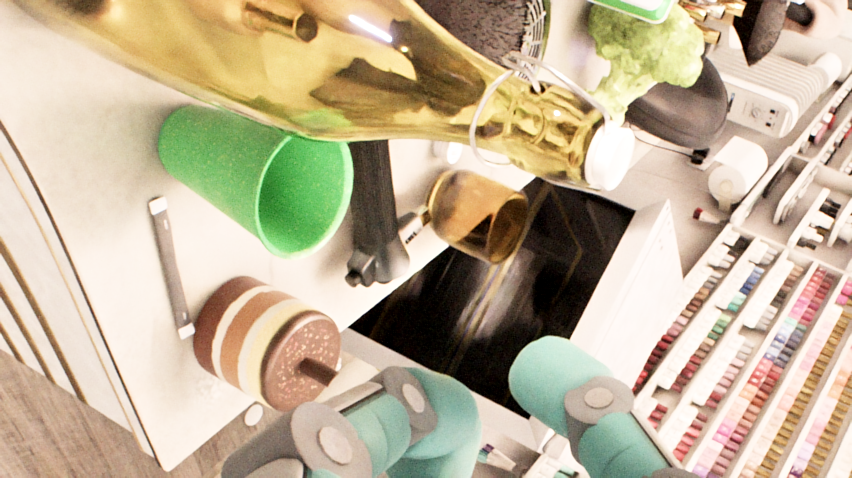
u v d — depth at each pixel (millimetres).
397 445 147
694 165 3195
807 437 2205
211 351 563
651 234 1271
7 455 1319
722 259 2729
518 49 510
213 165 434
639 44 831
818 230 2963
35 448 1367
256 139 425
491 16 459
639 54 839
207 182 442
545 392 176
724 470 2082
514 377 183
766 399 2290
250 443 124
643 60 846
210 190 445
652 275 1403
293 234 486
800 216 3072
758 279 2676
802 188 3064
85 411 1438
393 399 150
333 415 130
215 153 433
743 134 3452
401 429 148
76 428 1436
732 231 2812
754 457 2127
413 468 174
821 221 2919
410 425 152
